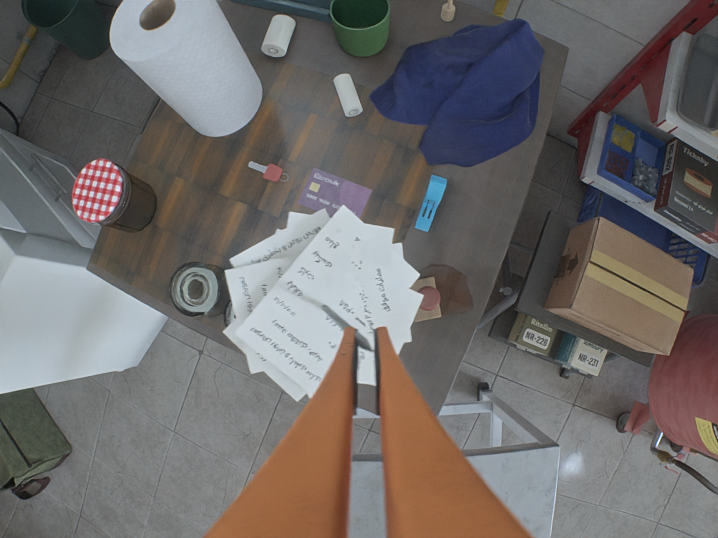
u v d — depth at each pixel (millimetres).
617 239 698
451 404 1055
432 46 566
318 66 602
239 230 588
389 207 579
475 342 1255
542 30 833
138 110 1378
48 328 747
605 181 961
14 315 625
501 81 567
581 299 696
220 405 1282
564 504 1194
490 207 572
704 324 942
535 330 953
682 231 938
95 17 1262
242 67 505
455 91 570
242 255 225
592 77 901
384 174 583
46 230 754
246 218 589
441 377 559
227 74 477
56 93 1417
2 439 1063
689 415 854
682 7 593
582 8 704
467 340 561
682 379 899
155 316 1217
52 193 948
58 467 1297
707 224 868
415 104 586
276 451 76
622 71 807
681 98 575
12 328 636
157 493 1270
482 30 565
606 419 1209
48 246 691
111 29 379
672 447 1153
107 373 1312
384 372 114
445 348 562
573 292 704
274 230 585
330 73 600
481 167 577
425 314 550
